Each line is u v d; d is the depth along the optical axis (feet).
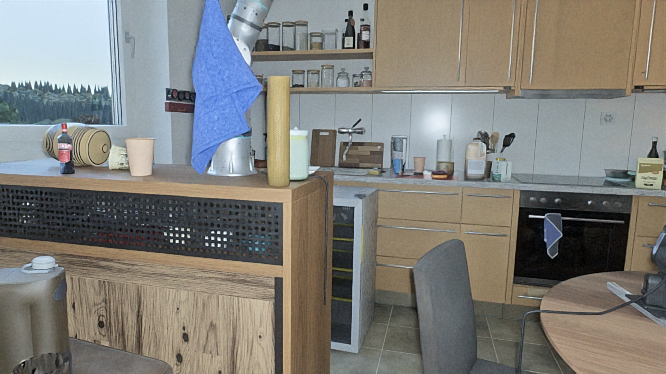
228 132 3.396
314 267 4.297
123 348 4.132
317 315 4.513
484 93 10.025
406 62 9.343
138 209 3.891
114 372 2.915
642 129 9.358
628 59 8.298
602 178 9.398
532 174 9.825
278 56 10.478
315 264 4.329
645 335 3.160
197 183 3.731
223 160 4.306
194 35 9.458
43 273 2.643
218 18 3.350
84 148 4.763
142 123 8.948
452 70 9.128
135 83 8.858
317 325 4.535
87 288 4.147
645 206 7.833
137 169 4.170
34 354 2.639
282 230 3.560
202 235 3.759
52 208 4.139
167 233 3.847
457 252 4.400
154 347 4.038
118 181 3.883
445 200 8.718
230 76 3.346
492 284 8.702
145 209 3.872
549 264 8.733
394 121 10.676
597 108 9.522
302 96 11.186
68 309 4.242
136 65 8.804
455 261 4.310
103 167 4.904
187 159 9.434
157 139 8.908
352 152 10.922
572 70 8.563
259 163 9.801
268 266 3.614
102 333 4.174
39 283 2.586
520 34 8.712
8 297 2.523
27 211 4.222
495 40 8.843
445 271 4.036
